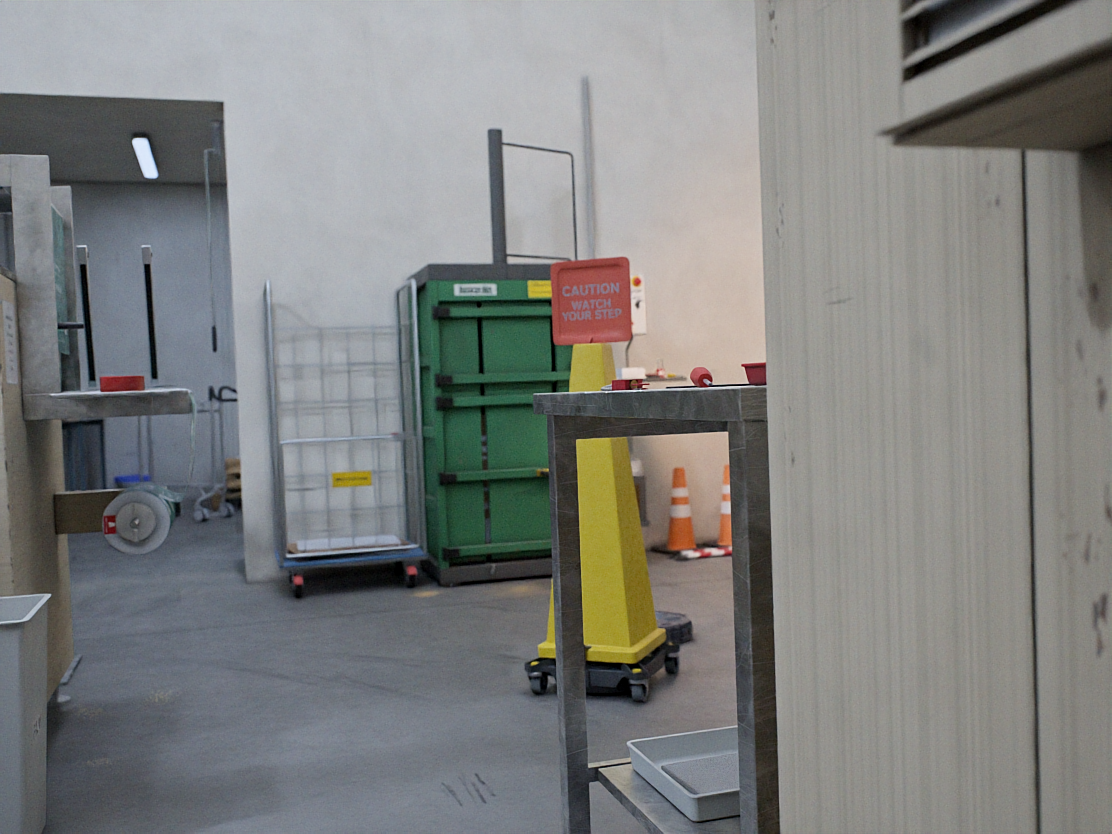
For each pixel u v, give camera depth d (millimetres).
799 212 1078
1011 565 807
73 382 3138
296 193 5445
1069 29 518
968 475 849
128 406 2793
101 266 9983
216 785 2555
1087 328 725
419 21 5609
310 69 5452
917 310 902
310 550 5054
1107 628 720
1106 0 496
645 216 6002
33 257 2730
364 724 2993
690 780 1937
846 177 994
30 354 2733
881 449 961
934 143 680
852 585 1017
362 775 2588
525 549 5181
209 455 10300
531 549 5190
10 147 8544
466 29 5683
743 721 1313
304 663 3714
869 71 952
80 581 5661
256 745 2843
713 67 6104
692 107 6071
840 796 1054
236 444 10370
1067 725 759
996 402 815
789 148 1091
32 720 2178
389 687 3366
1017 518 798
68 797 2511
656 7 5995
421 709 3116
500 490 5167
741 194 6171
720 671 3407
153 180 10009
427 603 4709
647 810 1847
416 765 2644
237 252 5367
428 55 5627
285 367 5447
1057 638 765
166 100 5285
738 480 1296
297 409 5469
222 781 2581
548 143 5828
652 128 6003
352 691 3335
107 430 10028
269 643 4042
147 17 5221
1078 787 752
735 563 1314
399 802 2406
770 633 1292
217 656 3864
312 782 2552
